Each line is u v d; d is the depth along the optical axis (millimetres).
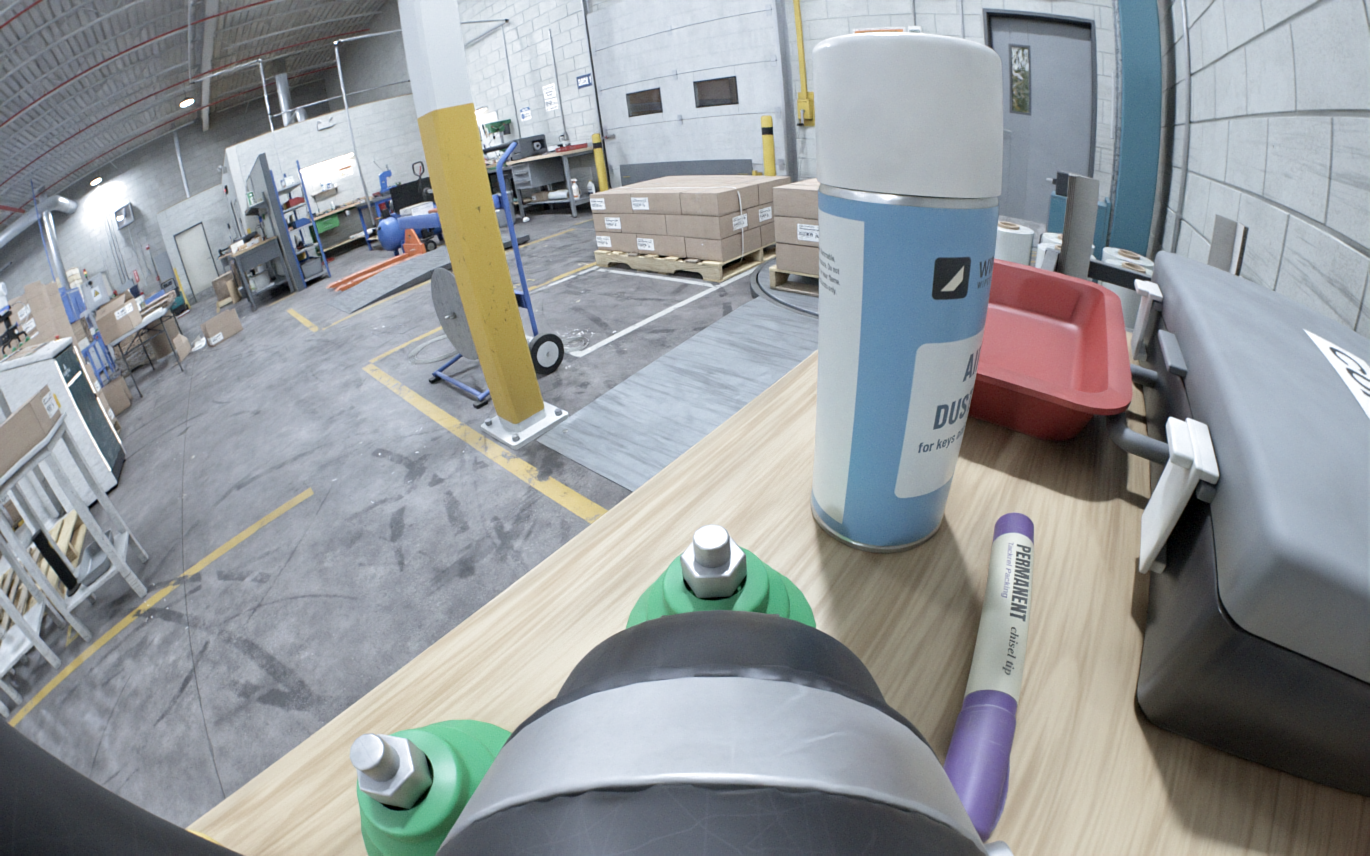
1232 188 725
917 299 149
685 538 237
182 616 1214
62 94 2615
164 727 844
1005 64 2971
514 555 1413
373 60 8856
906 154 125
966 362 164
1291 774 65
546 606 210
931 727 145
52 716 700
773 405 324
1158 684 114
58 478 924
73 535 1619
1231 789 80
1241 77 510
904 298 150
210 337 4394
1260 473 90
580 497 1601
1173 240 1347
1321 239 318
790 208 2459
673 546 233
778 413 316
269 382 2968
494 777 52
